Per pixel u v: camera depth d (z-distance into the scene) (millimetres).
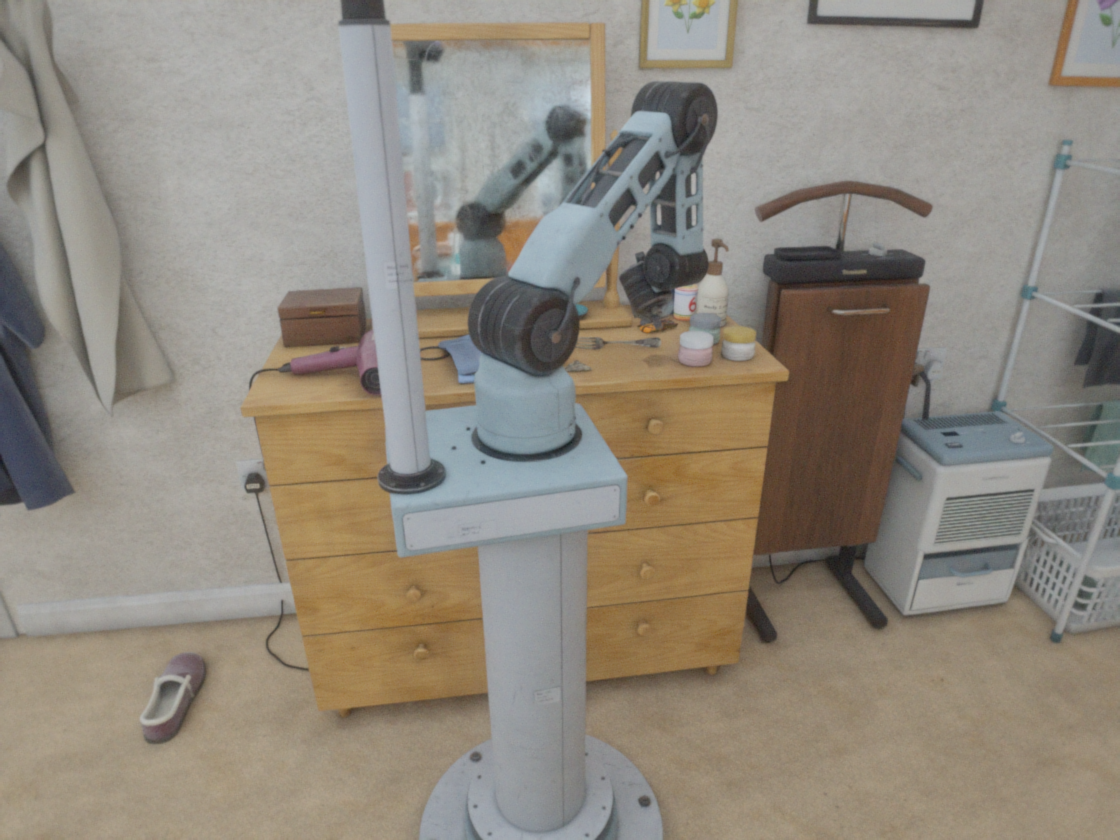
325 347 1580
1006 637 1981
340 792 1577
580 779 1350
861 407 1848
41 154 1427
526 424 1014
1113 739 1670
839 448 1892
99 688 1834
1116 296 1950
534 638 1138
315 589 1533
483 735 1714
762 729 1722
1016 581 2169
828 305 1712
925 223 1879
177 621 2049
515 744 1252
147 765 1632
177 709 1727
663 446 1507
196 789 1579
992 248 1938
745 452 1543
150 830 1490
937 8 1646
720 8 1580
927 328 2015
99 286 1525
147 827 1495
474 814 1378
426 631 1624
